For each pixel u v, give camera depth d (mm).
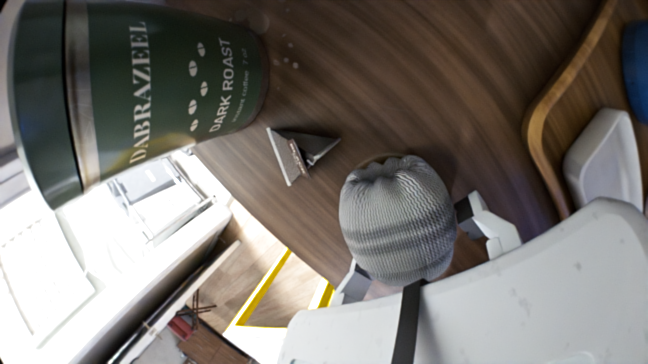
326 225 158
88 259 677
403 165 107
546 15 50
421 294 69
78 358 244
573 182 66
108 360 625
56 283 419
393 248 94
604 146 55
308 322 118
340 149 130
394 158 114
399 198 89
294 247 180
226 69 86
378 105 112
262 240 1413
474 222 82
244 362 3150
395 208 89
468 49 82
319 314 116
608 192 60
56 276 430
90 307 427
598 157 60
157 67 52
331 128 126
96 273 679
